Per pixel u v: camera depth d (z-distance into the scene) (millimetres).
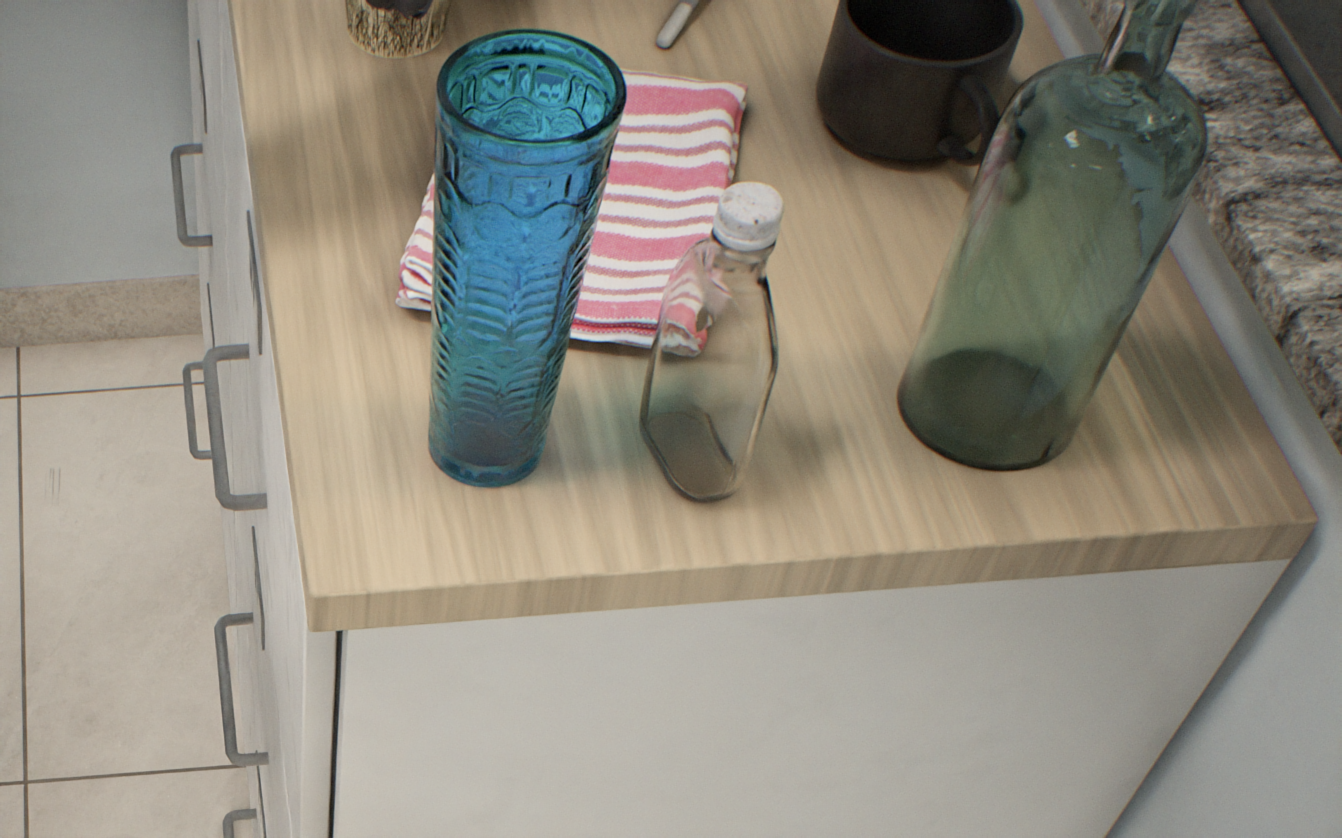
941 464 920
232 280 1411
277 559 1111
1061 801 1089
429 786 1028
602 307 963
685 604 914
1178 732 1056
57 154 2158
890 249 1010
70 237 2256
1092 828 1117
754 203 796
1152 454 919
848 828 1097
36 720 2043
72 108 2109
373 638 917
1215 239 983
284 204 1046
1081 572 913
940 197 1033
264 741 1452
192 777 1994
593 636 929
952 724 1016
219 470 1187
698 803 1062
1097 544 896
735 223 794
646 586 897
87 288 2311
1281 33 977
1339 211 913
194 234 2266
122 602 2135
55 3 2001
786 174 1048
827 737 1017
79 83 2083
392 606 895
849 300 988
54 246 2265
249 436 1332
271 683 1284
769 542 894
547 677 954
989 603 931
